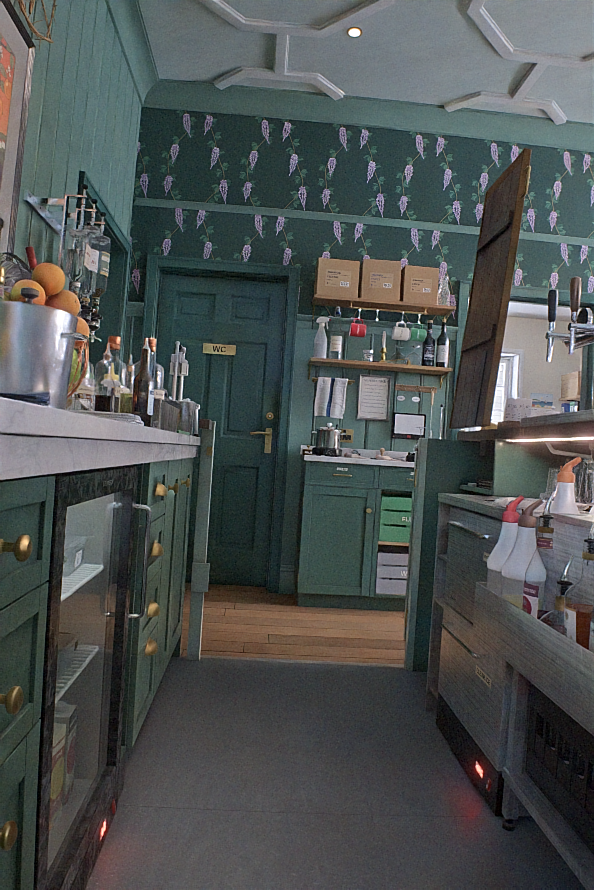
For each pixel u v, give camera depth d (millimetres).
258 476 4095
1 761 722
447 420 4068
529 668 1182
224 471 4092
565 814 1288
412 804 1602
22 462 695
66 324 932
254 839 1412
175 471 2130
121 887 1216
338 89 3879
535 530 1442
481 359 2476
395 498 3682
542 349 6732
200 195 4009
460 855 1393
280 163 4043
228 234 4014
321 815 1529
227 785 1641
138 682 1648
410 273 3876
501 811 1542
